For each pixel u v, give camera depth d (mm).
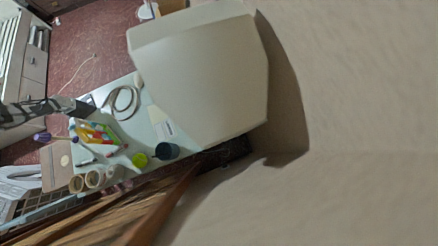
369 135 212
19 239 594
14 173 840
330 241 108
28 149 1240
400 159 156
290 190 246
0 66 1149
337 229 116
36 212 374
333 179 205
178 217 342
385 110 175
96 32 1710
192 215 324
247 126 330
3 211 602
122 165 557
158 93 289
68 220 707
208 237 203
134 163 501
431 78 118
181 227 274
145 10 1762
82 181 488
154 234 243
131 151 575
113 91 641
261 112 332
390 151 183
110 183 534
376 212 110
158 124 609
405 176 127
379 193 128
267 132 737
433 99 122
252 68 315
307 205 178
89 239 299
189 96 298
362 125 220
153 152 578
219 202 350
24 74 1235
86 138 406
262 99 329
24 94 1187
